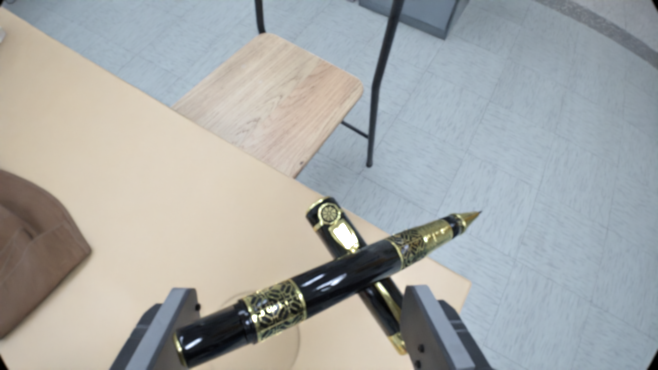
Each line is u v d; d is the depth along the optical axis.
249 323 0.082
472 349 0.083
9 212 0.255
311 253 0.263
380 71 0.686
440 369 0.078
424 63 1.386
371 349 0.232
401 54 1.408
